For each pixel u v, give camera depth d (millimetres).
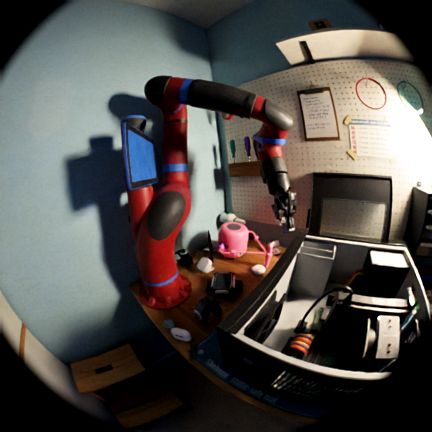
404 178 253
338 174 478
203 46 727
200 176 823
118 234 535
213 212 914
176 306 430
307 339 186
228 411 266
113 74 417
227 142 849
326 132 471
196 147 788
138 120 370
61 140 338
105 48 338
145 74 521
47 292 281
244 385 154
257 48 551
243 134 790
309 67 414
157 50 523
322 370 68
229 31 600
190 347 276
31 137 239
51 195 335
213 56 756
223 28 614
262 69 589
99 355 334
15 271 182
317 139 511
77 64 282
